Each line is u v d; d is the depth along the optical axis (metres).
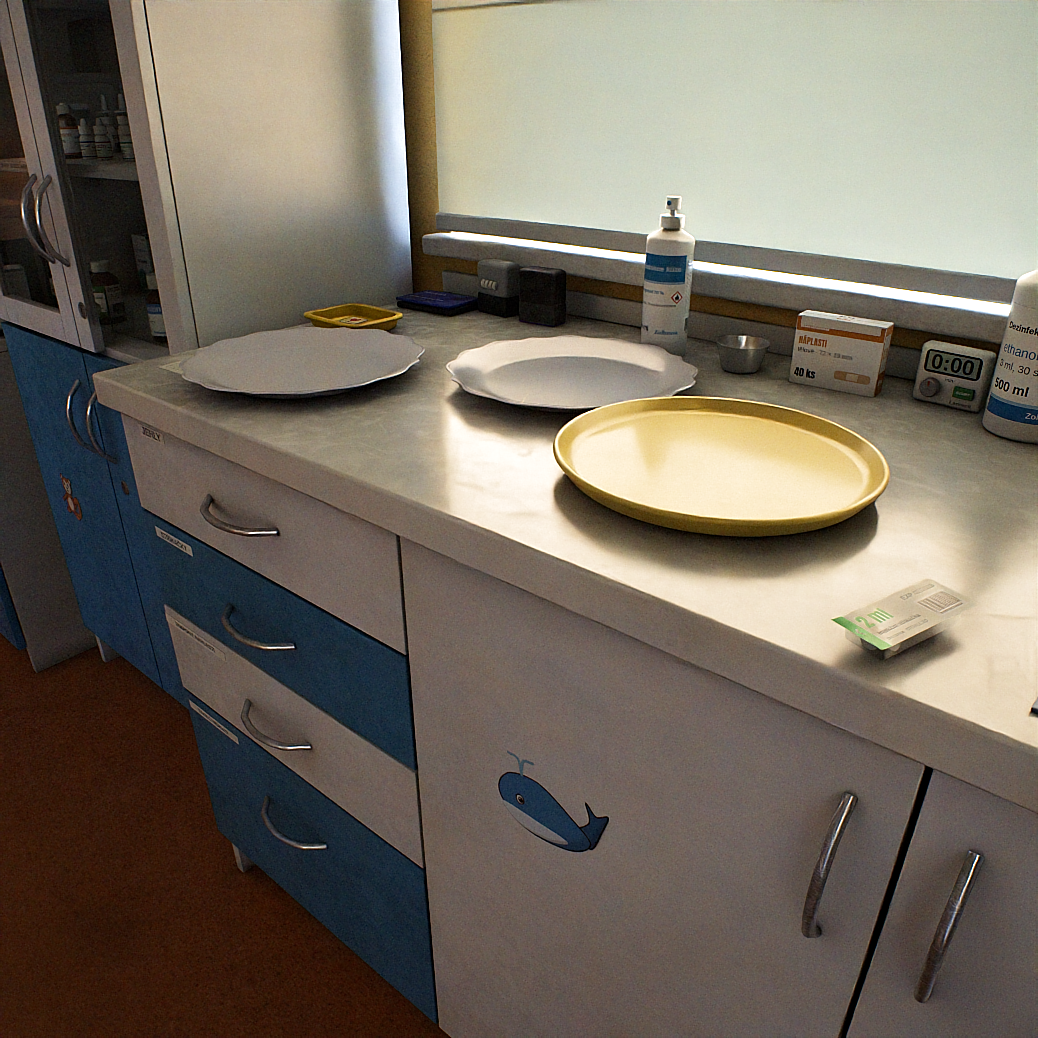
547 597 0.587
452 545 0.635
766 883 0.577
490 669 0.696
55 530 1.793
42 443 1.602
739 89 0.939
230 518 0.906
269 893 1.336
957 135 0.816
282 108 1.100
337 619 0.835
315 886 1.131
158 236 1.049
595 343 1.011
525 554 0.586
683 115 0.992
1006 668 0.457
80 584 1.751
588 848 0.696
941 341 0.912
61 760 1.604
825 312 0.946
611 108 1.050
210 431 0.821
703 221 1.025
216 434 0.815
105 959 1.223
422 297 1.252
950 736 0.425
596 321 1.180
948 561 0.565
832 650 0.473
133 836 1.437
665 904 0.657
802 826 0.538
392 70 1.215
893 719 0.443
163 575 1.088
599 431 0.755
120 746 1.642
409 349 0.981
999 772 0.414
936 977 0.474
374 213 1.269
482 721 0.731
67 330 1.336
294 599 0.875
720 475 0.667
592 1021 0.792
